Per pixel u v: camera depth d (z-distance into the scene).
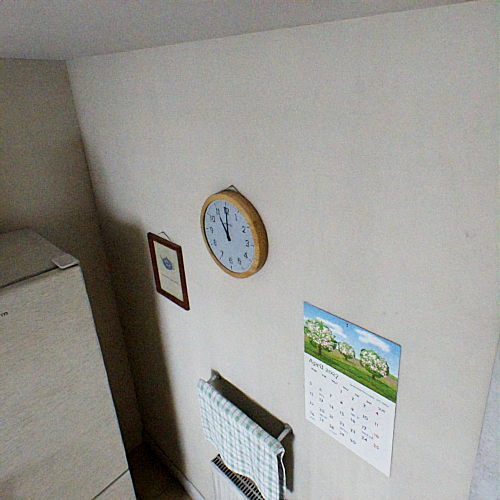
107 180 1.682
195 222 1.282
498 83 0.582
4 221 1.566
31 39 0.936
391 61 0.683
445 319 0.753
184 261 1.409
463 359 0.750
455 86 0.623
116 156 1.554
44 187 1.663
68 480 1.376
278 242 1.025
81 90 1.607
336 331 0.962
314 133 0.843
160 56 1.155
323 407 1.083
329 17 0.695
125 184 1.569
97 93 1.513
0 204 1.544
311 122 0.840
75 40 0.970
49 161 1.659
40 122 1.604
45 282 1.186
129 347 2.108
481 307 0.697
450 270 0.717
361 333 0.907
